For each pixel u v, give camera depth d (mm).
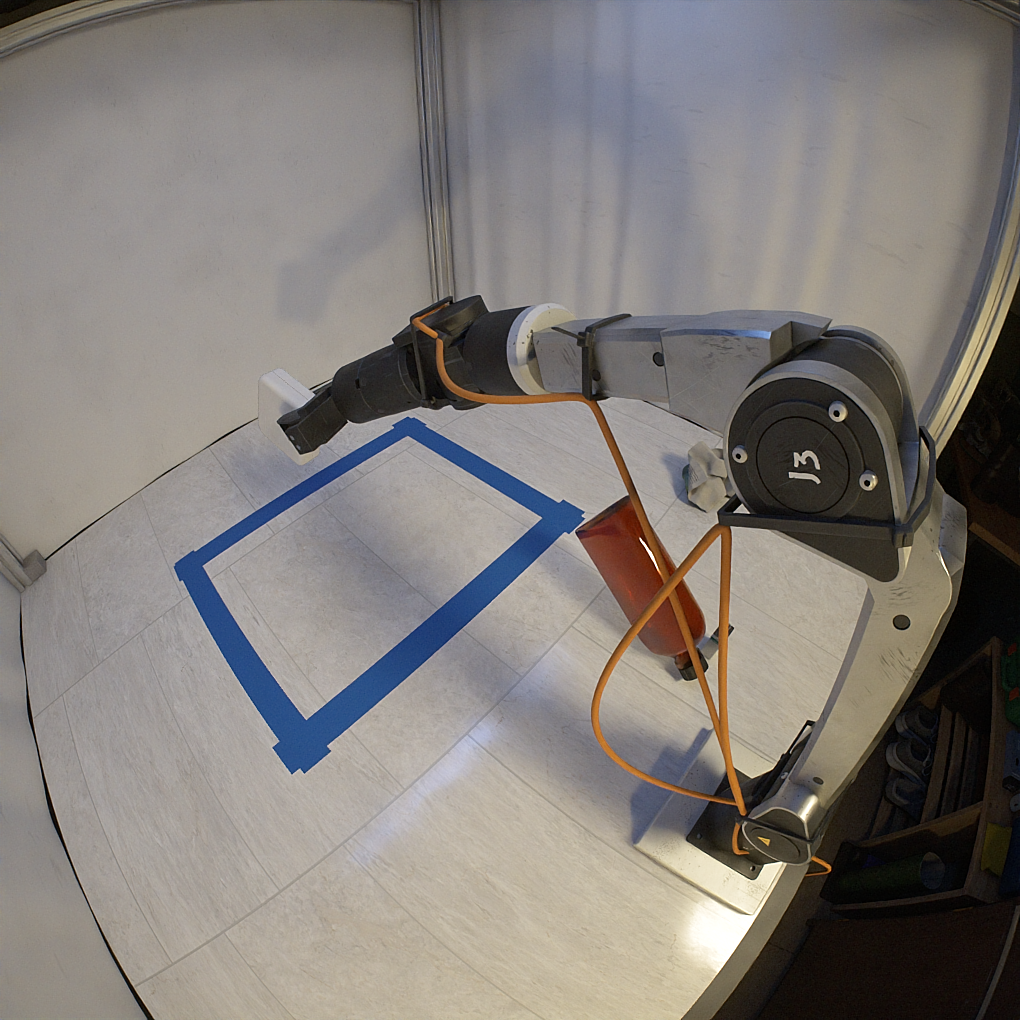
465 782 378
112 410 600
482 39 555
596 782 372
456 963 245
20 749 292
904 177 299
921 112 219
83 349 508
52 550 585
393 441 771
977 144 182
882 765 884
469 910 284
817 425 108
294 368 878
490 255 913
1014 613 766
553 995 218
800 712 394
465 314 283
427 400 330
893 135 273
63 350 477
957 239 287
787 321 134
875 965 288
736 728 395
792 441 118
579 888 296
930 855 433
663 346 161
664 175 558
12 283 350
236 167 550
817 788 182
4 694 328
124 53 269
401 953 250
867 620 132
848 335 139
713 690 431
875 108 265
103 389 570
